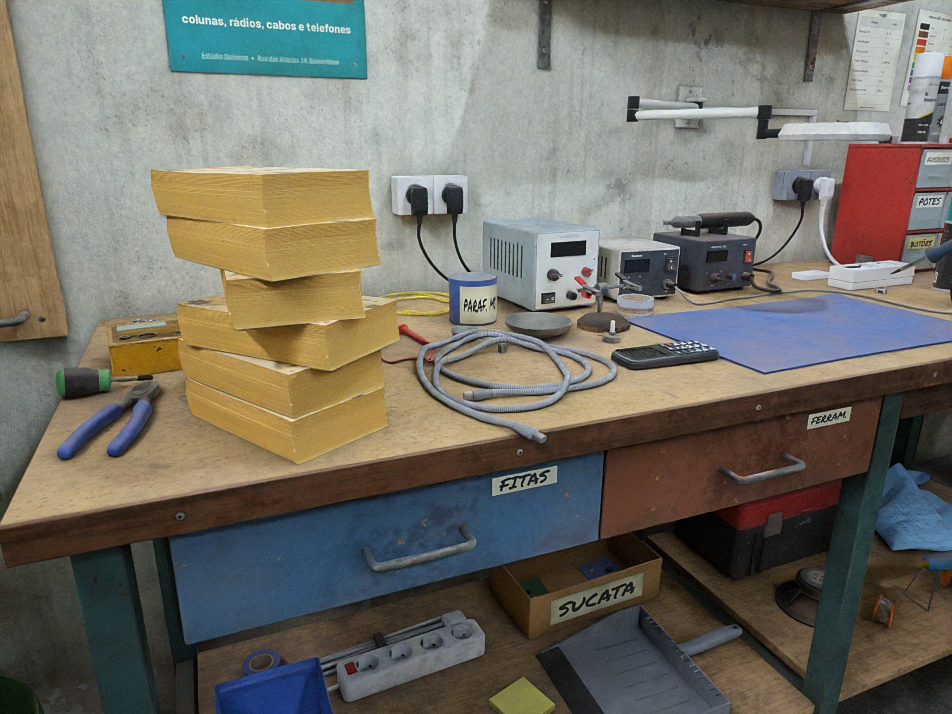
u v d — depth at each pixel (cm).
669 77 132.7
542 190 128.8
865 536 97.9
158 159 102.1
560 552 141.2
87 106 96.7
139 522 51.4
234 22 100.7
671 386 76.1
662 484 76.4
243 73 103.1
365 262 57.5
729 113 108.5
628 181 135.8
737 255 124.1
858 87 152.2
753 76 140.4
